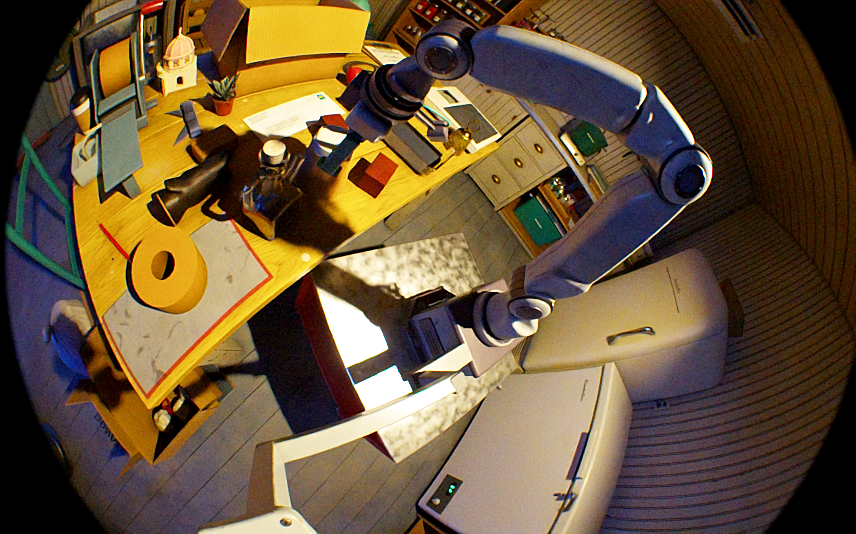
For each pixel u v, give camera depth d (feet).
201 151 0.871
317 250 1.263
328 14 1.042
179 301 0.611
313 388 3.077
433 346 1.710
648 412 3.117
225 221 0.970
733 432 1.139
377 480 2.901
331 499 2.340
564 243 0.961
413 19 6.049
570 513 1.499
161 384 0.517
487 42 0.426
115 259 0.489
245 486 1.713
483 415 4.221
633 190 0.620
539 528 1.531
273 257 1.099
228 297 0.883
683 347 2.338
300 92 1.536
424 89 0.620
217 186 0.913
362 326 1.830
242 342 2.700
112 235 0.487
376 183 1.497
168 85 0.727
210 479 1.422
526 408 3.682
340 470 2.688
